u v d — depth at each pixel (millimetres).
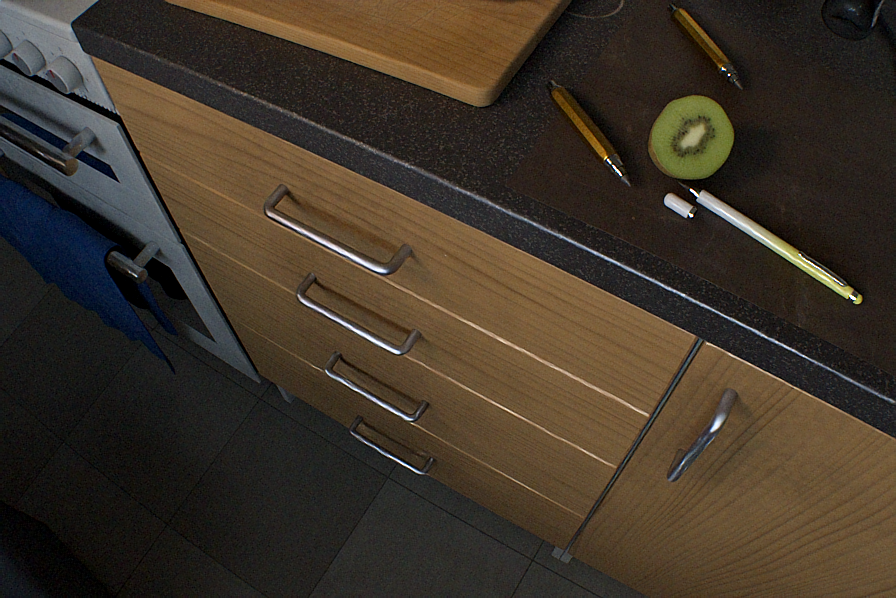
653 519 769
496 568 1219
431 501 1280
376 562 1225
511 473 907
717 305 426
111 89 651
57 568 989
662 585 956
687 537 758
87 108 727
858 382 400
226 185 681
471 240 523
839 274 436
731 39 549
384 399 946
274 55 541
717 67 519
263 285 852
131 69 584
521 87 519
